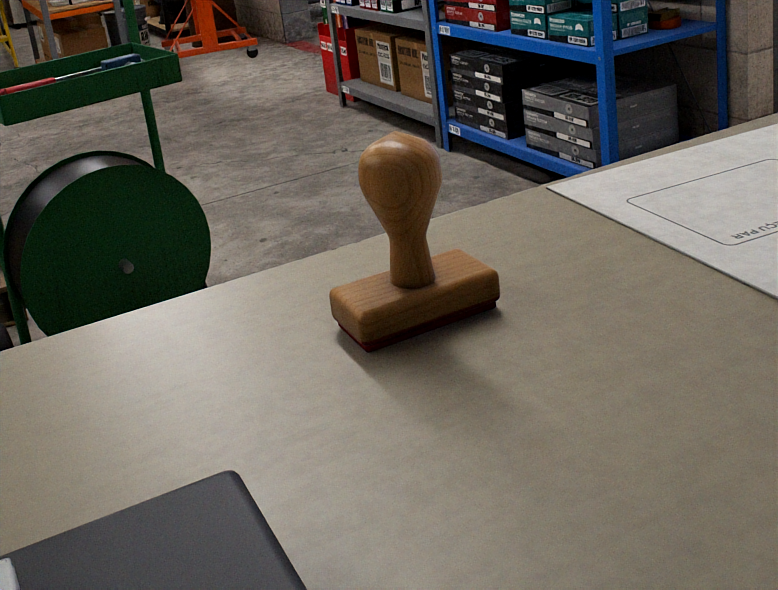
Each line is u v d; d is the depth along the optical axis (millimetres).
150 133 2143
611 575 219
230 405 314
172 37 6850
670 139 2765
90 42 5593
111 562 214
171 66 1838
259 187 3336
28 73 1966
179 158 3852
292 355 341
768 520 228
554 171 2815
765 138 485
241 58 5846
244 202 3203
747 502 235
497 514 244
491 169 3160
